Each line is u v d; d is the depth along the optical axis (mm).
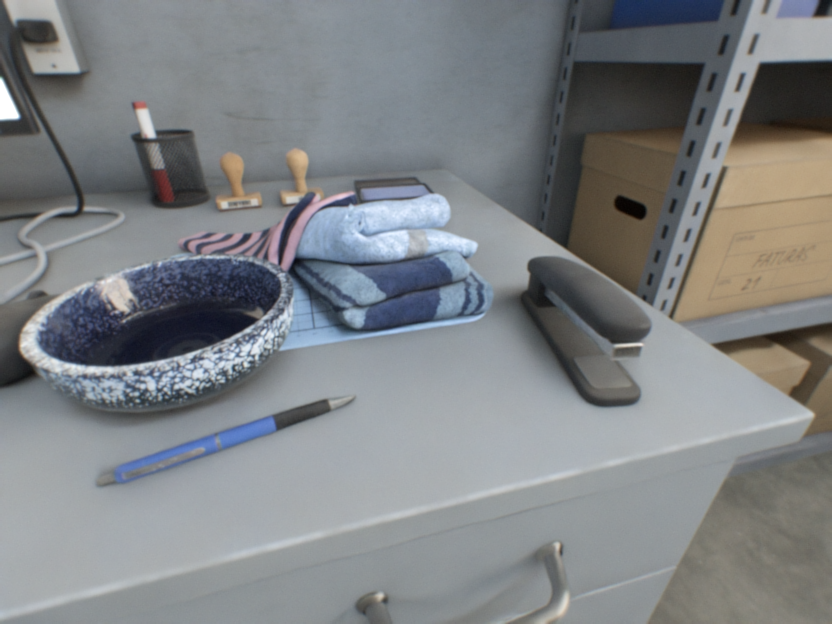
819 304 787
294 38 686
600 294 278
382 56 729
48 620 185
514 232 542
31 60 588
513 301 392
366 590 274
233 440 246
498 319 365
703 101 546
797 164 629
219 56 673
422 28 724
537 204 944
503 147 860
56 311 284
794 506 1025
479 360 317
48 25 564
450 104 795
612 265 847
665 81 879
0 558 197
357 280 333
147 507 217
